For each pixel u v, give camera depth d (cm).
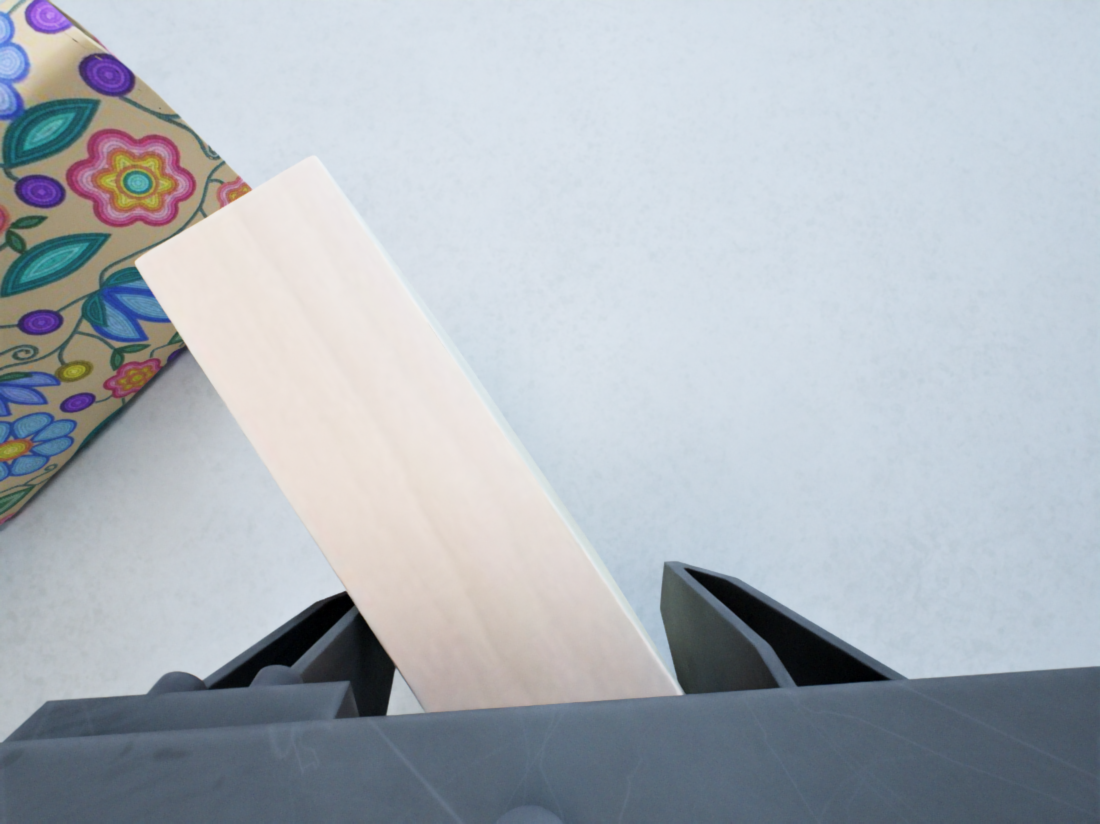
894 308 21.4
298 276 7.6
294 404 7.4
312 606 7.9
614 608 7.3
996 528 20.7
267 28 21.3
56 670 18.6
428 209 20.9
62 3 21.0
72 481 19.3
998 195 22.1
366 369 7.5
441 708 7.1
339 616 8.2
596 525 20.0
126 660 18.8
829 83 22.3
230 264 7.6
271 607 19.2
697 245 21.3
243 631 19.1
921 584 20.4
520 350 20.5
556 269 20.9
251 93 21.0
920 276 21.6
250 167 20.7
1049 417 21.3
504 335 20.6
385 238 20.7
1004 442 21.1
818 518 20.4
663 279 21.1
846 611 20.1
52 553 19.0
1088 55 23.0
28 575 18.9
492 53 21.7
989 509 20.8
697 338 20.9
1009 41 22.9
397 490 7.4
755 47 22.3
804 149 21.9
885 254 21.6
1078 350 21.6
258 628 19.1
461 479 7.4
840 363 21.1
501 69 21.6
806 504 20.5
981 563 20.6
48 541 19.0
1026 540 20.7
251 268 7.6
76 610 18.9
